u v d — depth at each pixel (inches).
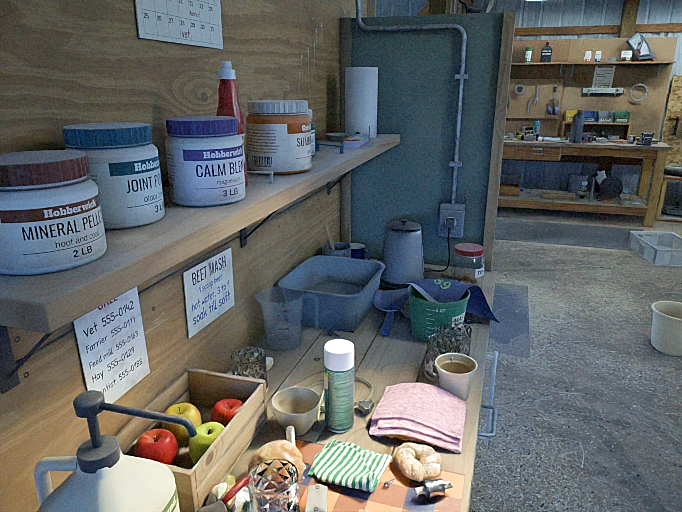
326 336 58.94
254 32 50.88
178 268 42.72
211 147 32.17
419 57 72.73
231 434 37.97
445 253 80.39
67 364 32.52
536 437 97.13
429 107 74.40
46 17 28.66
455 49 71.02
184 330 44.45
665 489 84.84
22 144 28.03
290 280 63.45
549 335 135.45
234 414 40.78
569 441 96.04
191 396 45.50
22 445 29.93
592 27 242.01
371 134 71.00
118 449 26.64
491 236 76.65
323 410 45.82
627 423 100.98
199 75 42.86
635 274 177.19
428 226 79.88
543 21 248.66
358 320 60.25
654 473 88.28
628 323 142.05
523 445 95.04
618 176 259.92
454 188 75.95
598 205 235.82
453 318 55.68
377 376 51.02
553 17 246.95
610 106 244.44
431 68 72.70
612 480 86.70
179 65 40.23
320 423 44.10
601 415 103.40
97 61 32.41
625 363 122.24
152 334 40.33
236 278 52.33
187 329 44.87
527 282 170.41
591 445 95.00
